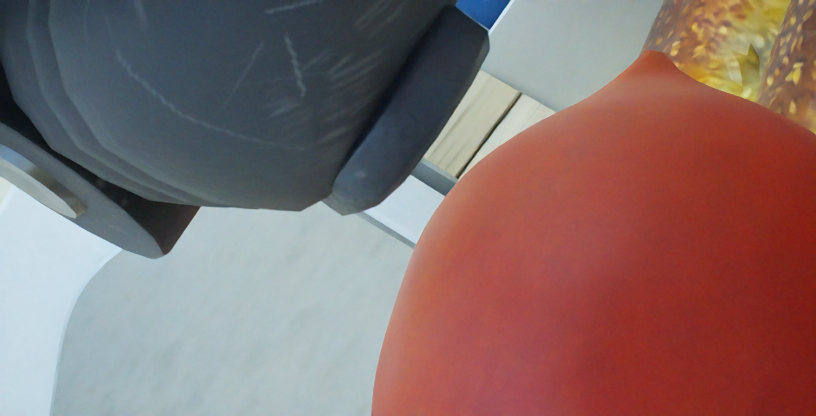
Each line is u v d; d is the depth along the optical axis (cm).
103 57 5.2
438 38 5.3
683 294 12.1
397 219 39.0
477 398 12.5
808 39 20.9
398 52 5.3
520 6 33.3
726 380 11.8
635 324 12.1
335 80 5.1
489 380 12.5
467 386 12.6
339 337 39.1
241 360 39.7
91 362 40.1
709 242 12.4
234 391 40.1
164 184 5.9
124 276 38.9
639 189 12.8
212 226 38.1
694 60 25.5
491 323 12.6
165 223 6.7
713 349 11.9
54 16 5.4
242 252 38.3
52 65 5.7
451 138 50.7
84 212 7.0
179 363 39.9
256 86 5.0
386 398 13.7
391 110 5.2
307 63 5.0
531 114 46.9
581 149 13.3
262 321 39.1
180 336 39.6
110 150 5.6
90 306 39.4
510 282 12.7
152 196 6.3
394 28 5.2
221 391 40.2
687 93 14.0
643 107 13.6
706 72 25.3
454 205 13.9
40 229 39.7
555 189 13.0
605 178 12.9
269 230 38.0
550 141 13.6
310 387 39.9
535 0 33.2
